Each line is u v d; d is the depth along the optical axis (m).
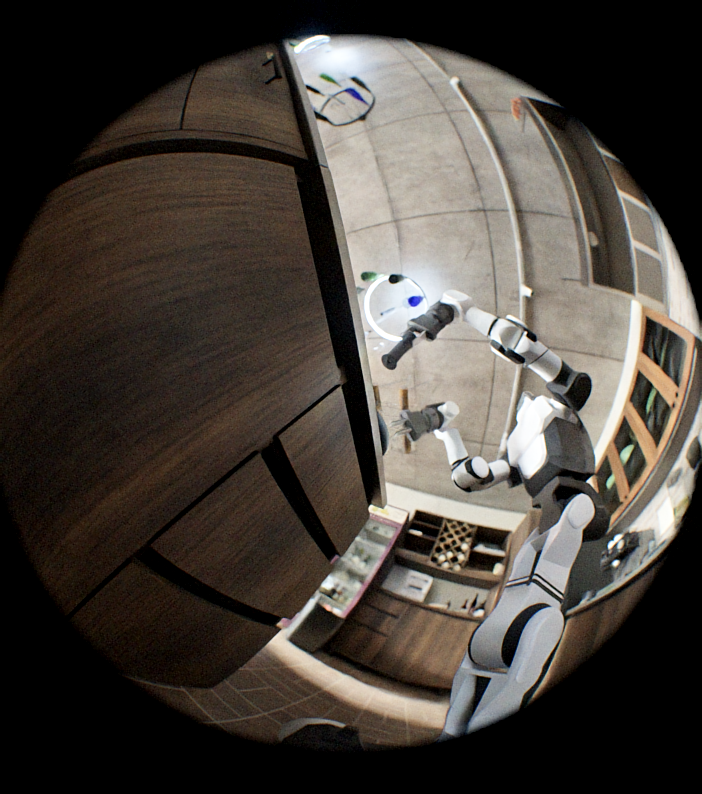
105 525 0.097
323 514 0.398
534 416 0.546
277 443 0.305
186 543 0.175
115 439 0.122
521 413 0.722
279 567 0.304
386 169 1.382
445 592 1.826
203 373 0.197
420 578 1.839
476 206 1.215
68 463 0.074
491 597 1.387
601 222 0.435
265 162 0.179
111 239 0.081
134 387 0.137
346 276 0.339
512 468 0.692
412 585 1.934
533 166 0.624
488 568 1.850
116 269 0.098
